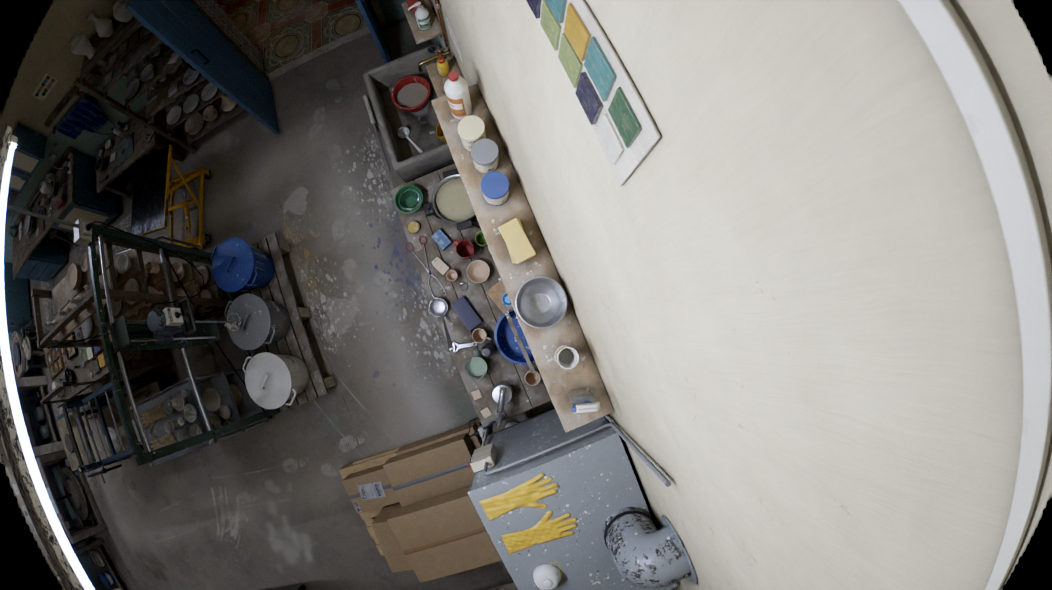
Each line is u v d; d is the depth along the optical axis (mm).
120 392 1389
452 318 2324
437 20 1962
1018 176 80
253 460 2944
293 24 3256
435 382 3074
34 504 245
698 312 486
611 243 734
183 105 2652
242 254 2478
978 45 81
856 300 224
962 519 142
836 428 279
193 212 3078
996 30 65
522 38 710
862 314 221
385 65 2384
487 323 2331
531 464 1534
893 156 159
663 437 898
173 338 1813
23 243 2173
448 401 3067
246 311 2449
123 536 2736
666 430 848
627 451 1572
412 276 3127
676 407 718
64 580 222
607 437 1511
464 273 2346
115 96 2246
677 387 672
